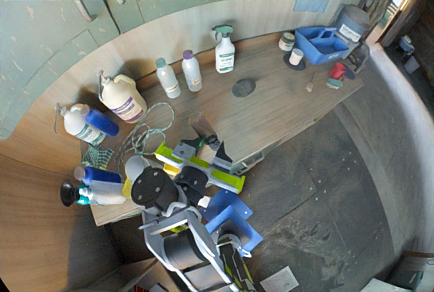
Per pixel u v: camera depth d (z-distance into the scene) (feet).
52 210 1.997
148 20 0.816
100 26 0.640
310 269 3.552
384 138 5.445
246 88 2.433
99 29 0.652
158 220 0.514
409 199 4.067
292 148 5.230
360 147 5.240
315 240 3.986
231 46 2.227
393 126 5.734
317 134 5.441
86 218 3.143
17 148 1.234
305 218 4.315
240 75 2.709
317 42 2.806
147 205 0.514
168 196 0.578
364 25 2.265
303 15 2.649
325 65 2.942
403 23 5.837
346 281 3.056
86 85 1.770
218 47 2.233
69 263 1.527
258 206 4.515
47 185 2.189
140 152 2.102
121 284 2.573
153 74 2.377
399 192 4.326
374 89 6.650
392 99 6.513
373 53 8.316
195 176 0.844
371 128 5.636
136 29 1.589
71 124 1.541
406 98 6.762
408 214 3.740
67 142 2.335
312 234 4.081
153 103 2.477
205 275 0.519
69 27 0.495
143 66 2.193
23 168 1.497
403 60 9.272
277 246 3.994
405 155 5.056
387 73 7.528
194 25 2.009
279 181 4.808
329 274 3.353
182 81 2.648
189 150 0.978
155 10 0.777
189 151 0.973
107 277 2.204
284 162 5.045
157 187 0.575
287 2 2.195
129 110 2.010
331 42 2.994
